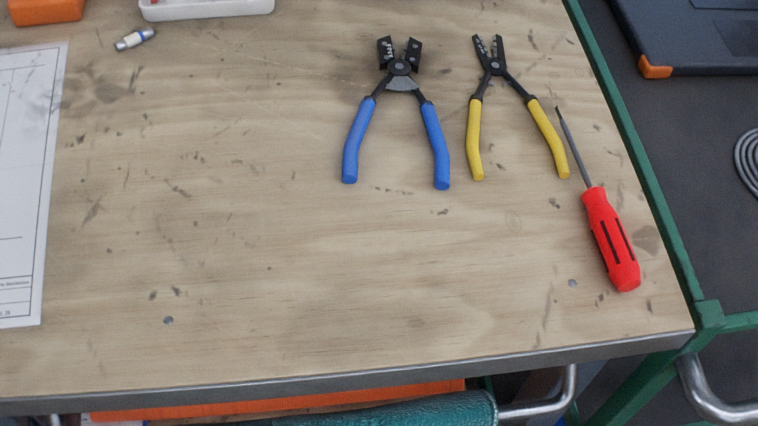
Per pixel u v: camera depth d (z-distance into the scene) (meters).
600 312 0.542
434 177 0.601
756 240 0.642
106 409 0.498
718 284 0.611
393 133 0.624
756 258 0.630
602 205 0.573
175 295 0.523
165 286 0.526
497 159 0.617
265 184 0.584
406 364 0.508
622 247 0.549
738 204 0.664
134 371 0.487
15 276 0.519
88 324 0.504
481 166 0.601
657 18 0.776
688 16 0.784
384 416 0.567
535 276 0.556
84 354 0.491
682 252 0.613
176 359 0.495
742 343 0.964
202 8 0.674
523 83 0.671
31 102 0.615
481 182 0.602
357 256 0.554
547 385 0.709
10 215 0.548
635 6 0.784
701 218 0.651
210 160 0.593
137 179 0.577
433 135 0.613
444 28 0.705
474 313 0.534
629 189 0.611
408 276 0.547
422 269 0.552
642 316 0.543
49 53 0.650
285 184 0.586
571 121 0.649
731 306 0.600
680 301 0.553
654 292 0.555
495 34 0.699
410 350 0.514
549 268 0.561
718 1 0.805
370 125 0.627
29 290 0.514
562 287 0.552
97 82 0.633
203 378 0.489
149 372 0.488
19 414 0.488
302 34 0.685
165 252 0.542
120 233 0.548
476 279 0.550
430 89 0.657
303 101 0.637
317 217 0.570
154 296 0.521
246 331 0.512
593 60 0.743
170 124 0.612
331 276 0.542
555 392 0.706
